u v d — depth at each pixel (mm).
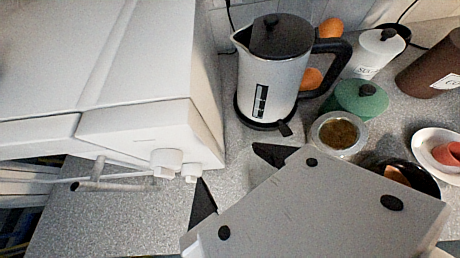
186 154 214
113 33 198
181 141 163
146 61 165
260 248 59
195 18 199
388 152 342
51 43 205
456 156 310
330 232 56
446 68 317
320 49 242
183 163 269
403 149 341
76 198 376
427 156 325
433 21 504
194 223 99
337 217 59
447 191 298
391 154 339
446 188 300
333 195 66
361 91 294
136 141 152
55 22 231
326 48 239
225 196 340
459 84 332
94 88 155
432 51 335
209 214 101
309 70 374
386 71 438
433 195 253
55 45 201
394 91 407
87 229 342
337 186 69
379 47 343
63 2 262
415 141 330
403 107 384
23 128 144
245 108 361
